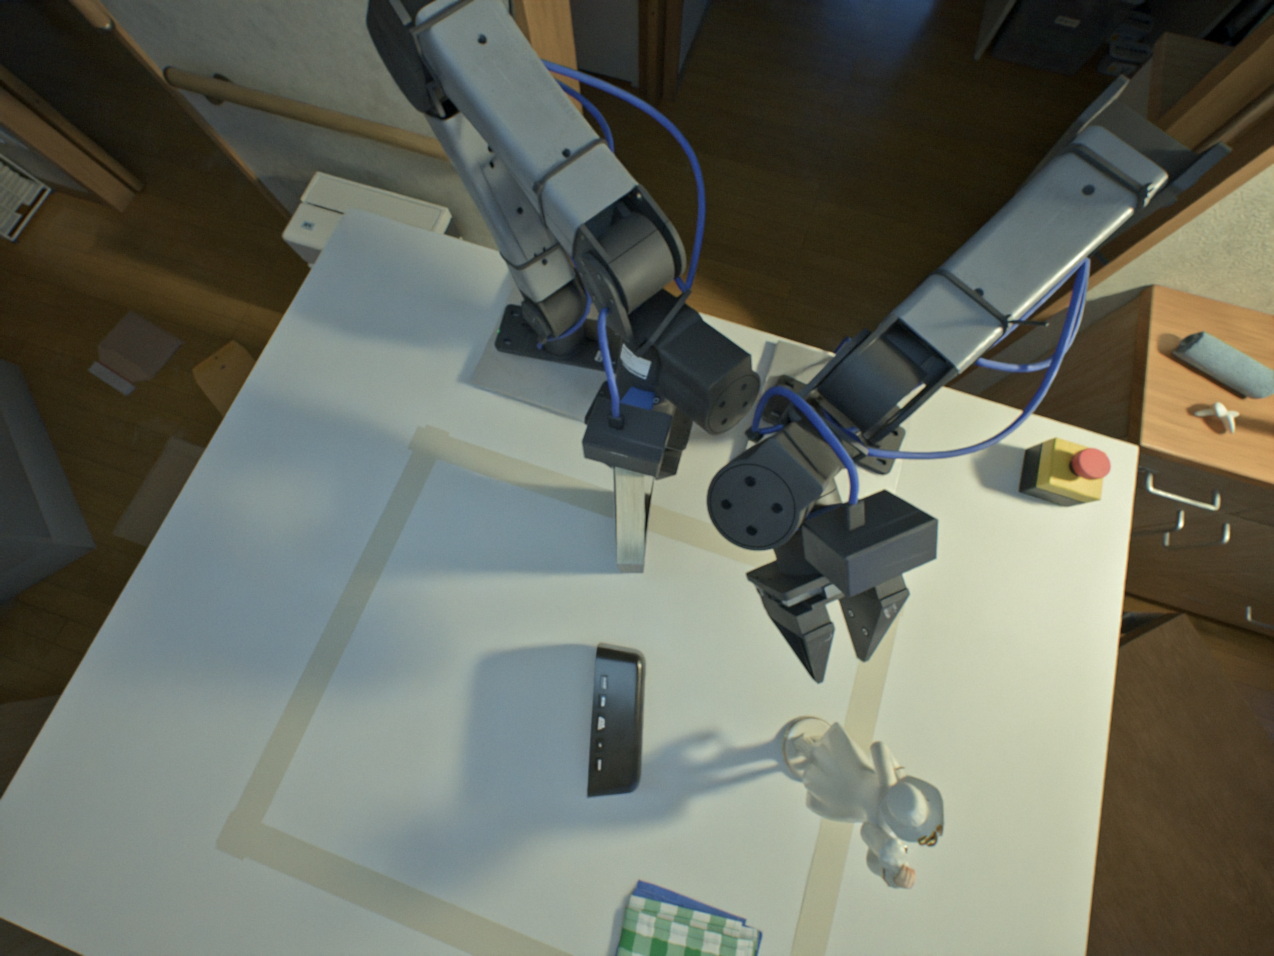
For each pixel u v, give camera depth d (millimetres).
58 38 2093
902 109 2001
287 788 604
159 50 1052
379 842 590
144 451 1648
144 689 632
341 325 758
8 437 1530
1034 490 673
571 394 718
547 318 593
